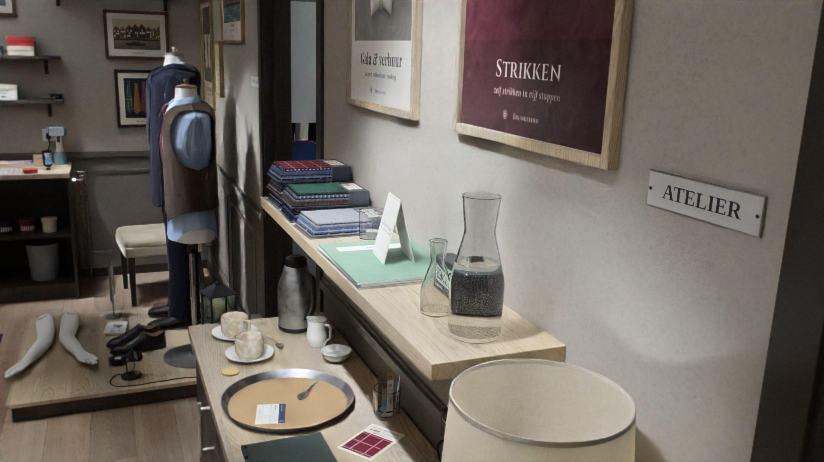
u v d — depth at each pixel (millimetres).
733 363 912
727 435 928
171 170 3677
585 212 1177
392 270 1589
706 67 922
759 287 867
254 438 1795
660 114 1004
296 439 1757
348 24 2178
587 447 902
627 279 1091
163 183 3947
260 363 2220
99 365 3933
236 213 4496
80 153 5477
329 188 2129
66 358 4006
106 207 5652
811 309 790
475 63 1474
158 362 3992
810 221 784
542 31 1243
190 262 3947
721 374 931
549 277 1287
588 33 1127
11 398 3543
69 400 3578
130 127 5582
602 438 908
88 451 3293
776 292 845
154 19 5450
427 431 1855
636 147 1054
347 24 2182
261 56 3453
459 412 969
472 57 1484
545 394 1151
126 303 5168
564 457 899
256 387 2055
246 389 2041
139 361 3997
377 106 1986
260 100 3517
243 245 4328
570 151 1169
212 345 2341
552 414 1158
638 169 1053
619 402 1059
